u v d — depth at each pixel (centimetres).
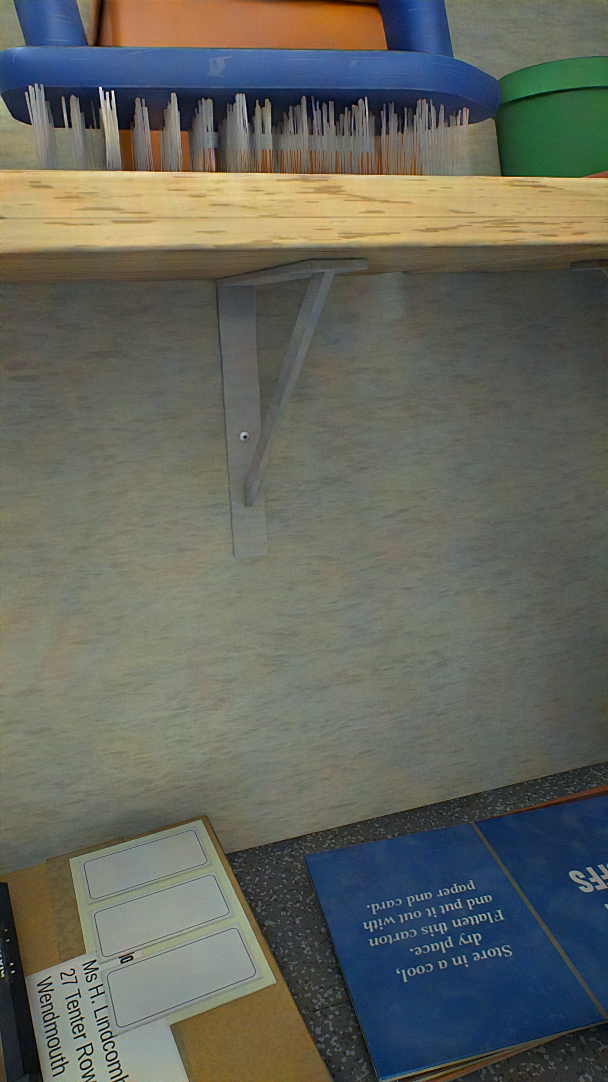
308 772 53.1
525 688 56.9
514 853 50.1
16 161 37.2
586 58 34.2
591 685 58.9
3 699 44.8
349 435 46.7
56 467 41.9
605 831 51.8
